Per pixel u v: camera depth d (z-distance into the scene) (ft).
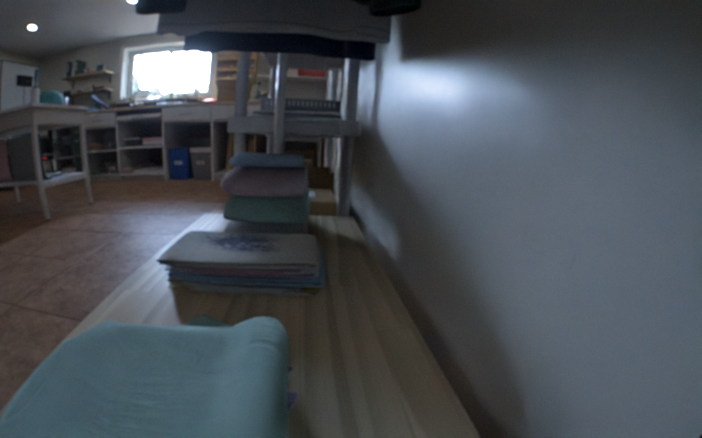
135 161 8.668
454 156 1.044
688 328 0.215
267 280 1.108
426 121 1.297
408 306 1.483
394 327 0.963
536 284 0.602
